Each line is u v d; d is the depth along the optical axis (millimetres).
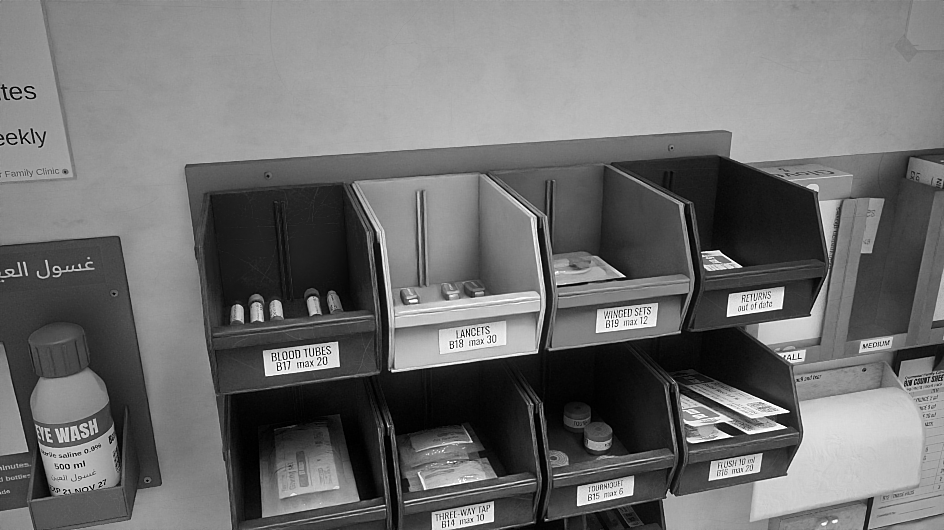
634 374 865
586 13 858
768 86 947
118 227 800
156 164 790
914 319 1028
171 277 831
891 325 1082
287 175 809
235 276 816
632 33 879
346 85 815
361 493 833
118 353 835
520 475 762
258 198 795
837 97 978
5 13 710
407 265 863
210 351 630
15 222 773
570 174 878
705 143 926
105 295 811
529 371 949
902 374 1149
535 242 698
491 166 865
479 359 710
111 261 802
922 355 1148
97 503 794
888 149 1024
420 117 846
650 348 985
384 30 807
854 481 1051
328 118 821
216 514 937
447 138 862
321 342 664
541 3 841
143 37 750
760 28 919
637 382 860
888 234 1066
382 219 837
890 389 1101
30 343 755
